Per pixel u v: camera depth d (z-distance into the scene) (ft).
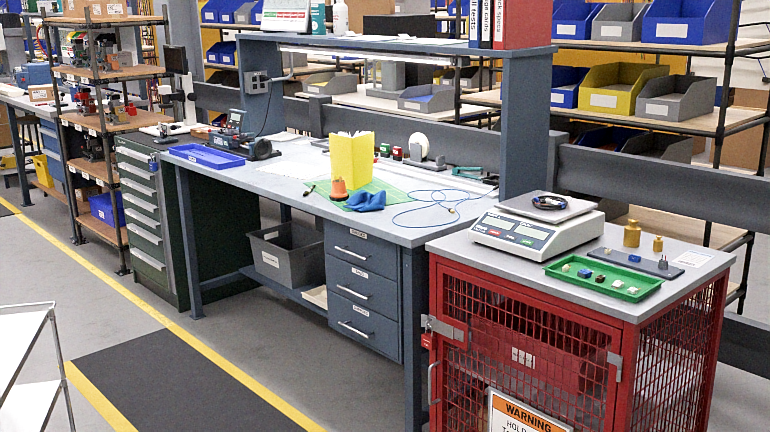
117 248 14.210
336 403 9.690
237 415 9.401
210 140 11.625
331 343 11.333
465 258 6.805
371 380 10.241
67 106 15.984
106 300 13.080
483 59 20.502
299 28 11.122
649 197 8.655
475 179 9.493
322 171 10.033
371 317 8.332
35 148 26.164
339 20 10.582
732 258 6.645
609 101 11.061
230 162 10.348
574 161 9.374
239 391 9.969
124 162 12.847
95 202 15.592
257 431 9.051
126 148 12.601
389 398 9.783
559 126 12.686
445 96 14.266
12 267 14.754
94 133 13.694
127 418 9.382
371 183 9.387
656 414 6.492
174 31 17.736
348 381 10.227
